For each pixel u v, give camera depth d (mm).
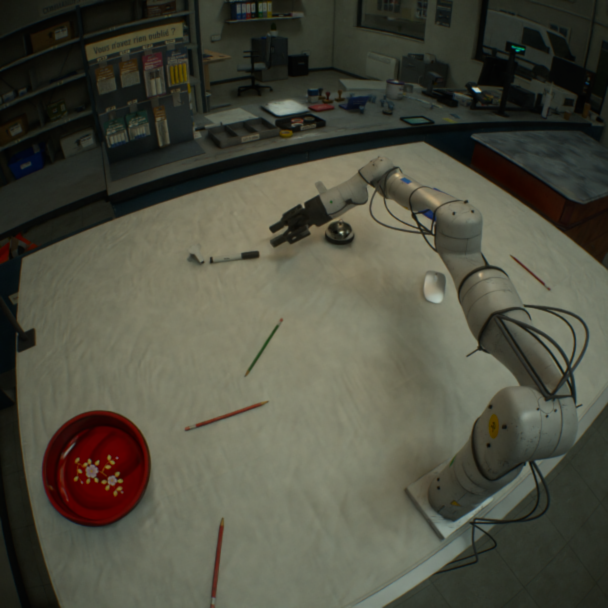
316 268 1025
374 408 743
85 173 1408
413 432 704
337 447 685
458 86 4271
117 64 1158
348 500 613
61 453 611
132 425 641
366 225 1168
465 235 651
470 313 527
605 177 1385
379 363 818
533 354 435
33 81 2036
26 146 2537
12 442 1456
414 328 886
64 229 2718
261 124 1680
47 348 818
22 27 1585
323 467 657
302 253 1068
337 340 860
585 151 1614
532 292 980
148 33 1128
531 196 1397
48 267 1035
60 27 1793
